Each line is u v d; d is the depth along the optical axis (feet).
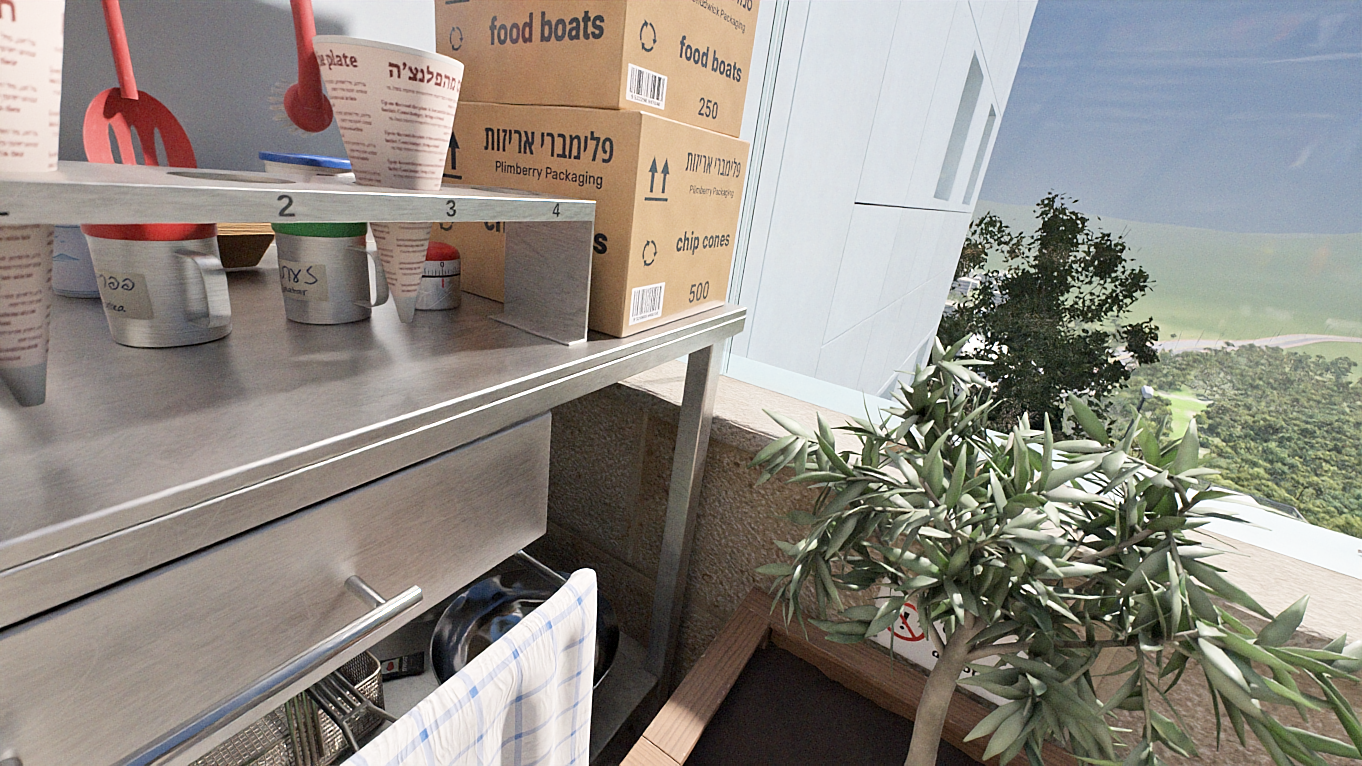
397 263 1.212
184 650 0.855
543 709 1.486
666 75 1.611
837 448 2.440
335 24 2.596
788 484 2.588
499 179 1.803
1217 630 1.013
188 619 0.847
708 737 2.153
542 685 1.460
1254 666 1.770
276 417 0.995
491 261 1.919
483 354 1.428
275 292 1.759
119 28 1.301
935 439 1.463
